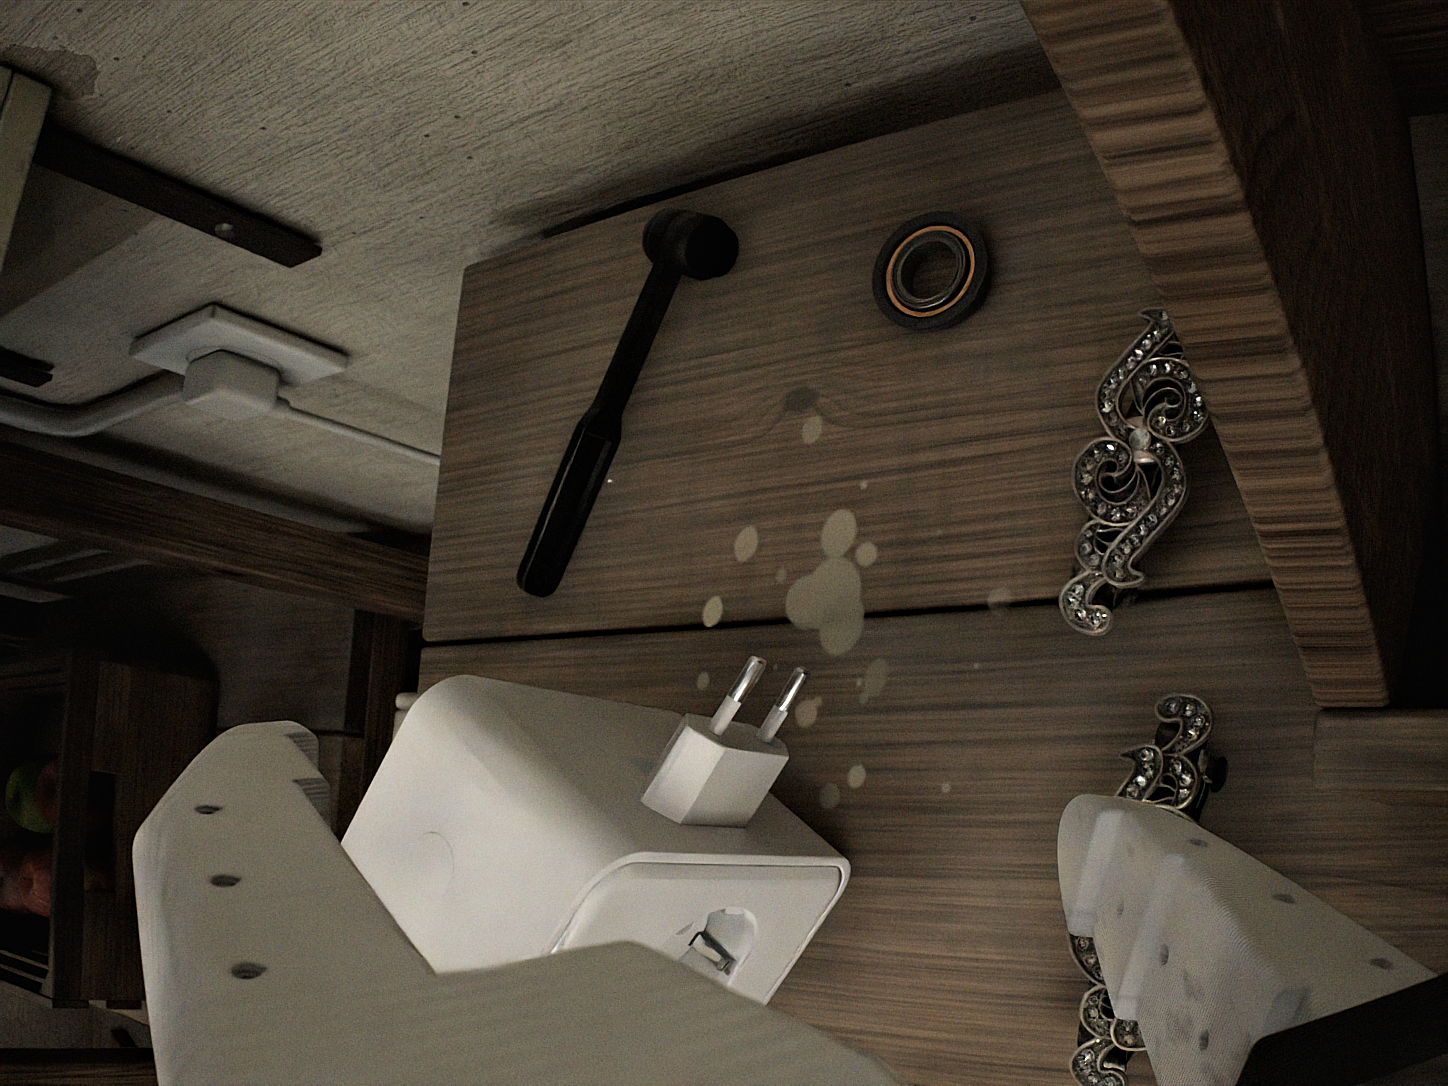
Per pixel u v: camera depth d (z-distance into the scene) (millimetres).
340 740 957
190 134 408
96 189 445
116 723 985
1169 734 263
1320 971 69
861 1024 308
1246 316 112
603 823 252
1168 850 87
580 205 464
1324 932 74
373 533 1025
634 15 345
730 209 389
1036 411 314
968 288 324
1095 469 281
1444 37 226
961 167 341
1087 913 98
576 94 388
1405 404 194
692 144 418
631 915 255
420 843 269
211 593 1113
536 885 248
